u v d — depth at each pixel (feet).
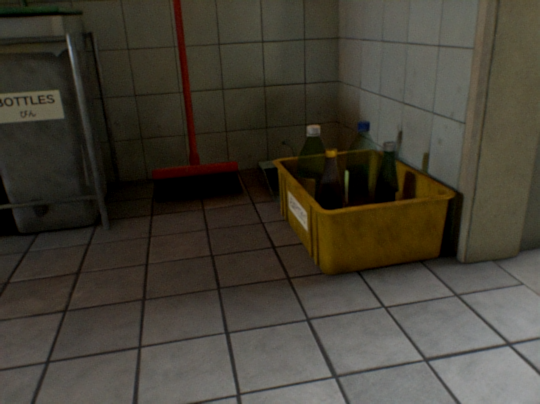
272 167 5.078
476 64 3.062
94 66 5.057
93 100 4.792
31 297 3.251
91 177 4.317
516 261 3.420
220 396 2.318
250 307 3.020
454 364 2.458
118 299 3.175
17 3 4.710
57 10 3.583
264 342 2.692
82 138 4.090
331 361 2.515
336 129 5.887
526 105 3.042
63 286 3.372
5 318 3.033
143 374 2.485
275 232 4.075
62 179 4.110
